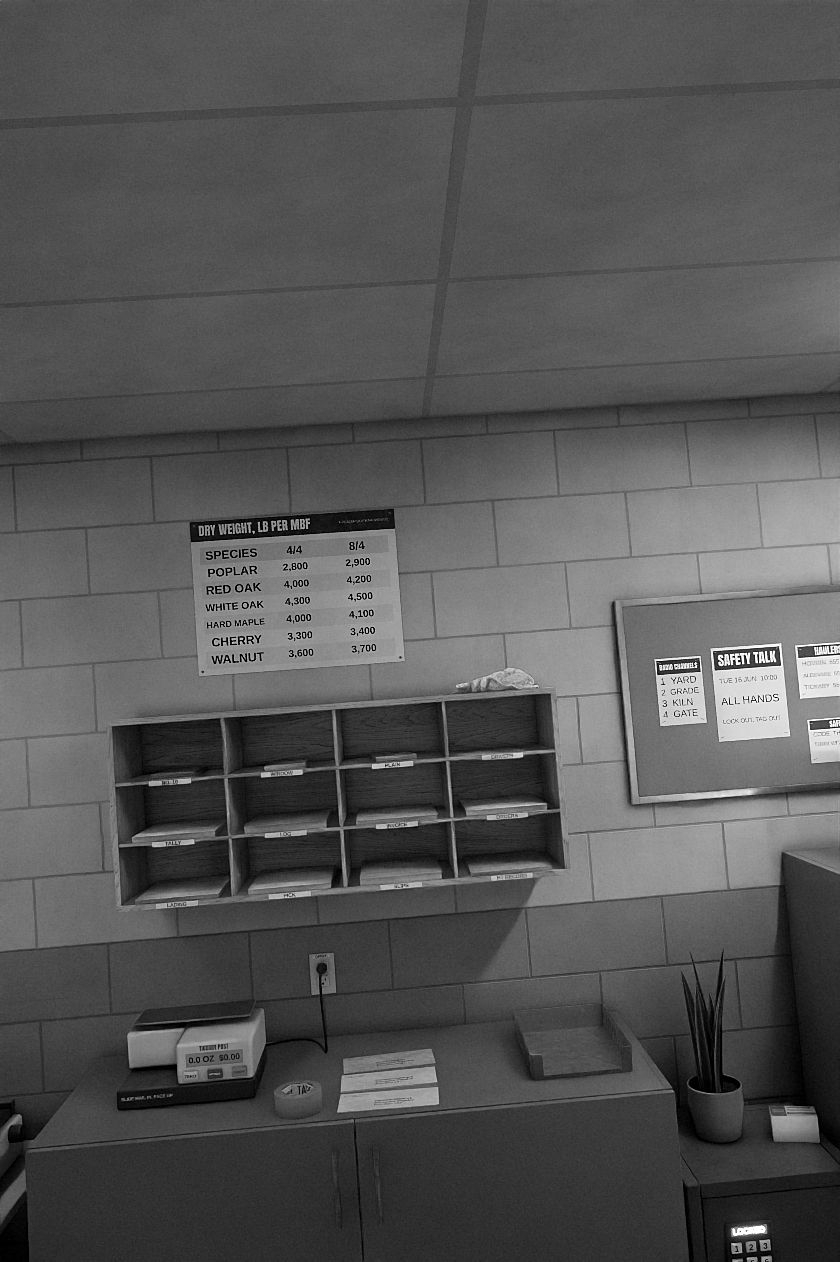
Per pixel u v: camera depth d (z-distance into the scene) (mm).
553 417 3038
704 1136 2706
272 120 1428
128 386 2526
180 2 1177
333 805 2926
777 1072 2931
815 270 2115
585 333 2391
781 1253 2479
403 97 1396
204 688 2942
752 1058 2931
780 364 2750
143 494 2973
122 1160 2265
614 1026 2642
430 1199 2286
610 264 2007
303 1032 2886
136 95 1347
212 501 2980
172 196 1616
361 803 2930
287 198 1650
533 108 1446
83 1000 2868
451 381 2682
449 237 1835
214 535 2971
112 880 2894
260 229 1750
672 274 2080
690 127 1528
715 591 3021
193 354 2335
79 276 1881
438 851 2929
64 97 1340
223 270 1902
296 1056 2742
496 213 1756
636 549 3020
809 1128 2655
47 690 2923
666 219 1828
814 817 2986
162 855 2897
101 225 1694
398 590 2981
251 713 2642
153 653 2943
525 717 2966
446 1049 2709
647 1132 2315
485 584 2995
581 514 3021
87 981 2872
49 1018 2861
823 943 2720
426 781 2941
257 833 2624
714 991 2940
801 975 2888
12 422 2752
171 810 2907
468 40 1285
